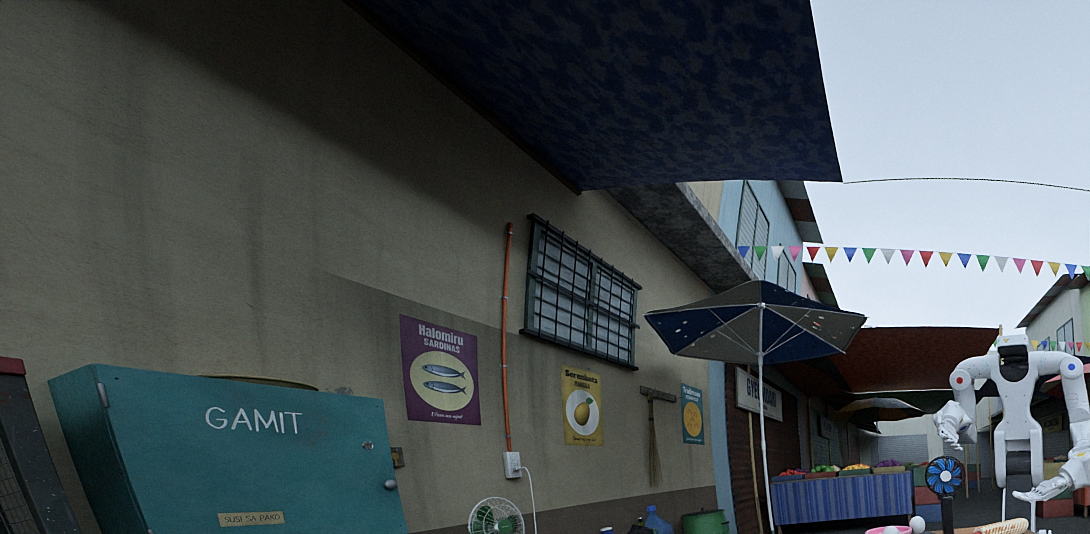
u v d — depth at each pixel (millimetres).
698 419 2816
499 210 629
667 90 604
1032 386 1387
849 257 3069
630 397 1828
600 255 1280
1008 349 1336
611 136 707
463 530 714
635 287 1649
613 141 736
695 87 631
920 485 4957
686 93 642
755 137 952
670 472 2387
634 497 1928
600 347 1452
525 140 598
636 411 1911
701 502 2894
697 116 750
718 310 1960
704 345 2306
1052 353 1337
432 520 591
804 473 4575
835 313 2301
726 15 441
